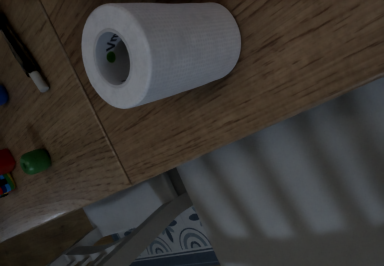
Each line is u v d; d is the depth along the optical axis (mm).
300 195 512
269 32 167
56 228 2270
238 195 589
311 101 165
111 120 272
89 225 1954
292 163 504
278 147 511
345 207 473
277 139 508
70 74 289
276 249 573
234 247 634
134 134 259
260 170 544
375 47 141
